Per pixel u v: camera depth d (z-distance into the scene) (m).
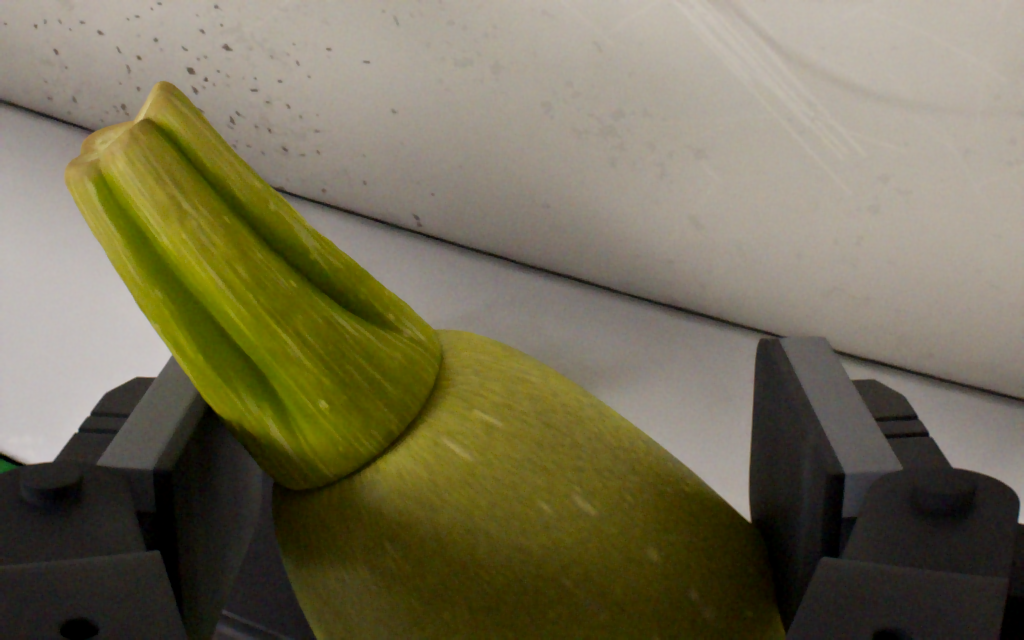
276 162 0.319
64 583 0.081
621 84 0.261
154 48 0.312
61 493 0.102
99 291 0.299
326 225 0.312
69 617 0.077
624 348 0.282
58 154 0.332
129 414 0.133
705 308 0.290
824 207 0.258
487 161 0.289
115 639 0.075
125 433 0.119
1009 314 0.255
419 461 0.122
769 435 0.135
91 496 0.104
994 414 0.262
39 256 0.307
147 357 0.285
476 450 0.123
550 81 0.268
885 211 0.253
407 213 0.311
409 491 0.121
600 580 0.120
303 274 0.125
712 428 0.265
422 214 0.309
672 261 0.285
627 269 0.292
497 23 0.264
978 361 0.266
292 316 0.121
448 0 0.266
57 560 0.093
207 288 0.120
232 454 0.136
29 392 0.278
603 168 0.276
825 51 0.236
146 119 0.123
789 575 0.121
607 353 0.281
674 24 0.247
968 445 0.257
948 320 0.263
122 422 0.131
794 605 0.118
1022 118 0.227
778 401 0.131
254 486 0.146
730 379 0.274
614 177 0.277
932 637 0.072
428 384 0.126
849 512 0.108
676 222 0.277
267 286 0.120
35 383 0.280
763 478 0.138
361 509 0.121
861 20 0.229
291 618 0.228
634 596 0.120
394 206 0.311
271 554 0.238
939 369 0.272
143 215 0.121
